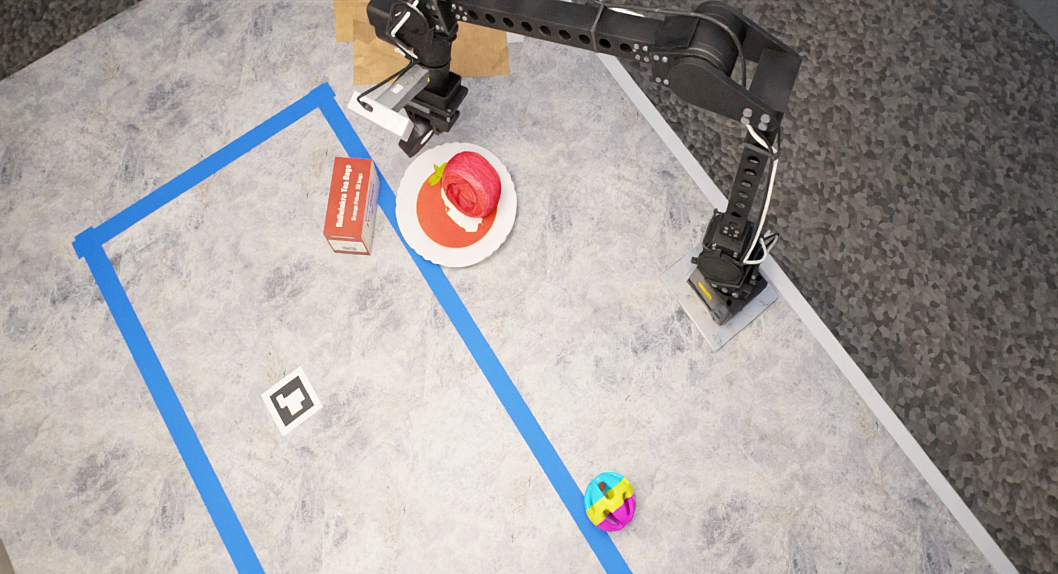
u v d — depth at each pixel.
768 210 2.091
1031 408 1.933
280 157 1.279
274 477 1.109
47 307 1.181
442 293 1.210
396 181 1.272
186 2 1.375
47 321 1.174
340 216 1.159
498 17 0.844
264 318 1.187
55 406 1.132
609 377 1.175
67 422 1.125
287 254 1.223
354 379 1.160
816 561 1.097
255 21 1.367
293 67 1.338
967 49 2.290
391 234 1.241
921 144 2.176
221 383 1.151
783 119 2.188
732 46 0.727
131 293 1.193
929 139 2.182
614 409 1.159
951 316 2.007
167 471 1.107
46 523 1.078
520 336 1.191
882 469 1.143
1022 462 1.887
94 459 1.109
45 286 1.192
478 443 1.135
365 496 1.105
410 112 1.082
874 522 1.117
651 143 1.312
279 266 1.216
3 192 1.241
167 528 1.081
